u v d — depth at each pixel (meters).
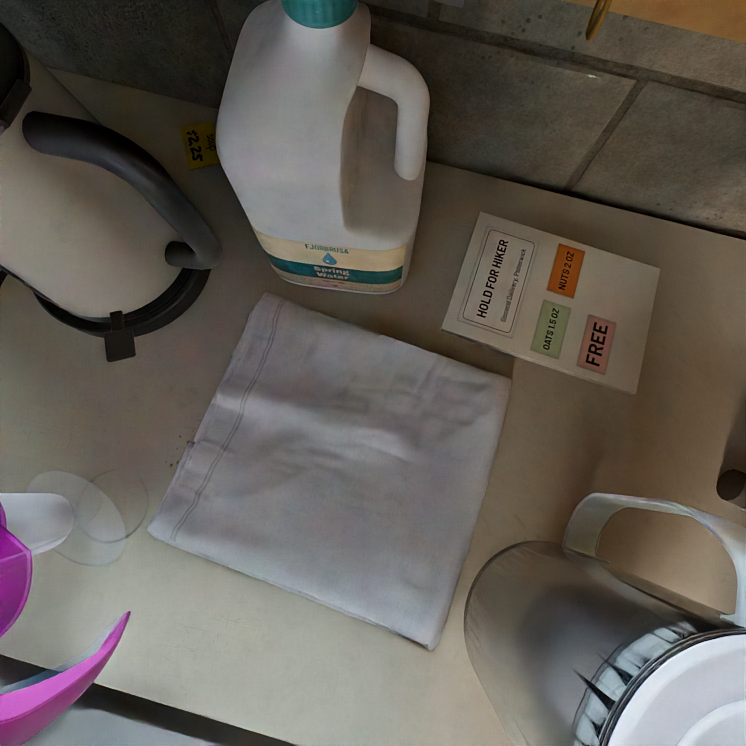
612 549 0.388
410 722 0.351
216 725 0.413
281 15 0.250
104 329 0.404
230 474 0.386
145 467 0.395
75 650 0.357
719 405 0.424
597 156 0.438
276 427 0.400
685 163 0.415
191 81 0.484
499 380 0.405
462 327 0.429
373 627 0.367
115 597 0.368
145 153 0.259
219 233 0.456
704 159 0.406
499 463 0.404
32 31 0.476
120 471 0.394
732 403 0.425
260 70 0.251
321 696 0.354
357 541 0.376
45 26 0.465
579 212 0.475
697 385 0.429
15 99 0.233
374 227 0.331
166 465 0.396
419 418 0.403
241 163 0.270
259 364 0.412
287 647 0.362
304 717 0.350
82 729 0.365
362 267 0.378
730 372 0.433
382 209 0.336
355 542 0.376
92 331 0.403
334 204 0.292
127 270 0.356
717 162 0.405
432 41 0.367
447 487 0.391
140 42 0.451
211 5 0.396
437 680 0.359
